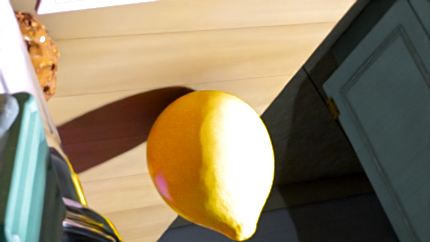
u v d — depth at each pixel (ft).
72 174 0.761
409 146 7.735
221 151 1.545
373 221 11.403
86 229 0.683
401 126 7.783
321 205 11.215
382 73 7.894
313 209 11.137
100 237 0.700
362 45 8.058
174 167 1.567
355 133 8.230
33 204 0.420
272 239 10.687
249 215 1.575
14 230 0.381
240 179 1.551
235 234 1.578
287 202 10.999
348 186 11.489
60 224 0.465
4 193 0.392
